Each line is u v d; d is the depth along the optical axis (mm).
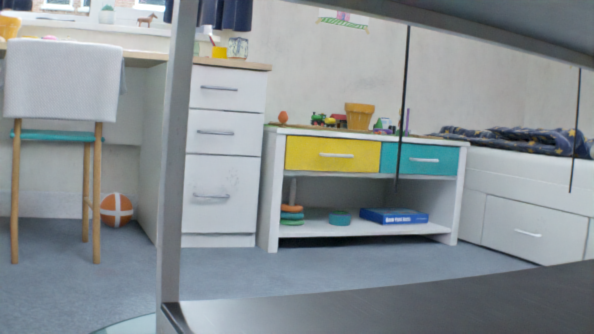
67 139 1721
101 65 1717
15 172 1641
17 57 1580
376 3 971
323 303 922
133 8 2639
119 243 2099
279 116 2210
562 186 2115
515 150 2551
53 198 2398
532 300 990
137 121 2470
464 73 3282
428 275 2014
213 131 2087
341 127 2692
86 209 2037
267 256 2130
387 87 3067
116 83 1737
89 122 2380
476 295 1014
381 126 2653
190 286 1672
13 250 1649
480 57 3324
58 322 1255
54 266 1698
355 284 1845
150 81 2363
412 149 2413
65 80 1664
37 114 1635
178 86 830
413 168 2426
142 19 2513
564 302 979
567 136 2234
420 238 2693
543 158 2256
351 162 2295
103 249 1983
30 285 1484
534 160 2294
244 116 2169
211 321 795
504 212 2417
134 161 2552
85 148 2011
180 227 856
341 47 2925
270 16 2746
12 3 2124
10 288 1431
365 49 2985
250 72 2159
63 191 2428
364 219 2647
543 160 2249
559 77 3256
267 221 2199
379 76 3039
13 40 1581
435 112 3220
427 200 2738
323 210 2829
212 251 2129
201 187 2129
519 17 979
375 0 970
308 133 2188
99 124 1763
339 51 2923
